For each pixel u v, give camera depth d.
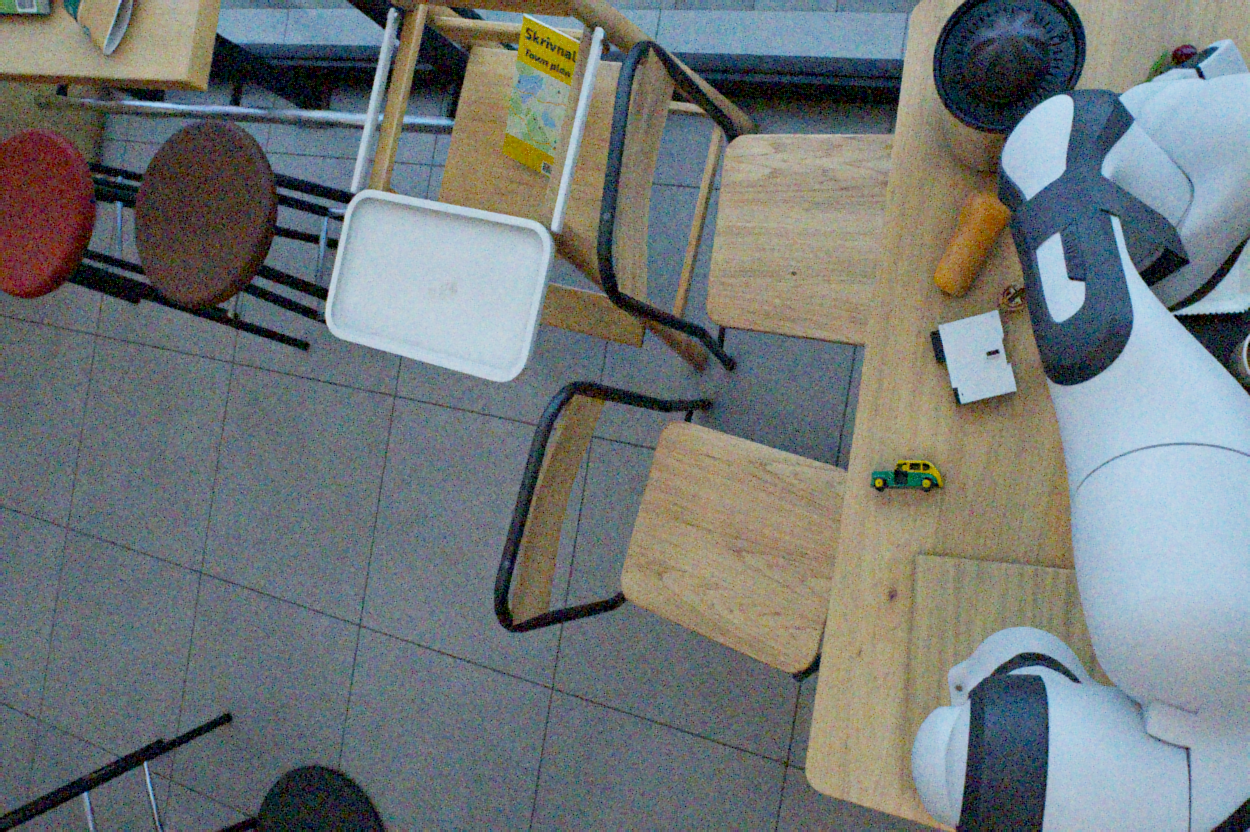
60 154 1.709
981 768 0.441
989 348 1.078
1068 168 0.565
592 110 1.513
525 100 1.462
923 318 1.131
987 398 1.099
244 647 2.442
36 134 1.737
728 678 1.948
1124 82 1.059
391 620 2.271
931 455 1.120
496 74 1.586
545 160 1.513
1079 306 0.506
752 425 1.955
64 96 2.363
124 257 2.683
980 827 0.440
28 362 2.818
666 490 1.543
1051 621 1.050
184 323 2.579
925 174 1.138
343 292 1.431
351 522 2.330
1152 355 0.474
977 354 1.082
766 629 1.469
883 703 1.126
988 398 1.099
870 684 1.133
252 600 2.439
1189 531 0.411
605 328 1.748
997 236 1.103
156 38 1.206
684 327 1.446
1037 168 0.591
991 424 1.096
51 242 1.702
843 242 1.453
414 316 1.379
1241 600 0.388
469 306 1.344
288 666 2.384
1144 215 0.568
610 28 1.318
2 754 2.777
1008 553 1.082
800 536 1.456
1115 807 0.411
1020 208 0.578
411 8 1.411
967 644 1.082
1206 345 1.013
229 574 2.473
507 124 1.504
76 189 1.691
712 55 1.924
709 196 1.824
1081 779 0.420
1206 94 0.604
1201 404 0.454
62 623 2.706
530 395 2.156
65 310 2.766
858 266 1.443
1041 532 1.070
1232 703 0.398
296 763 2.359
